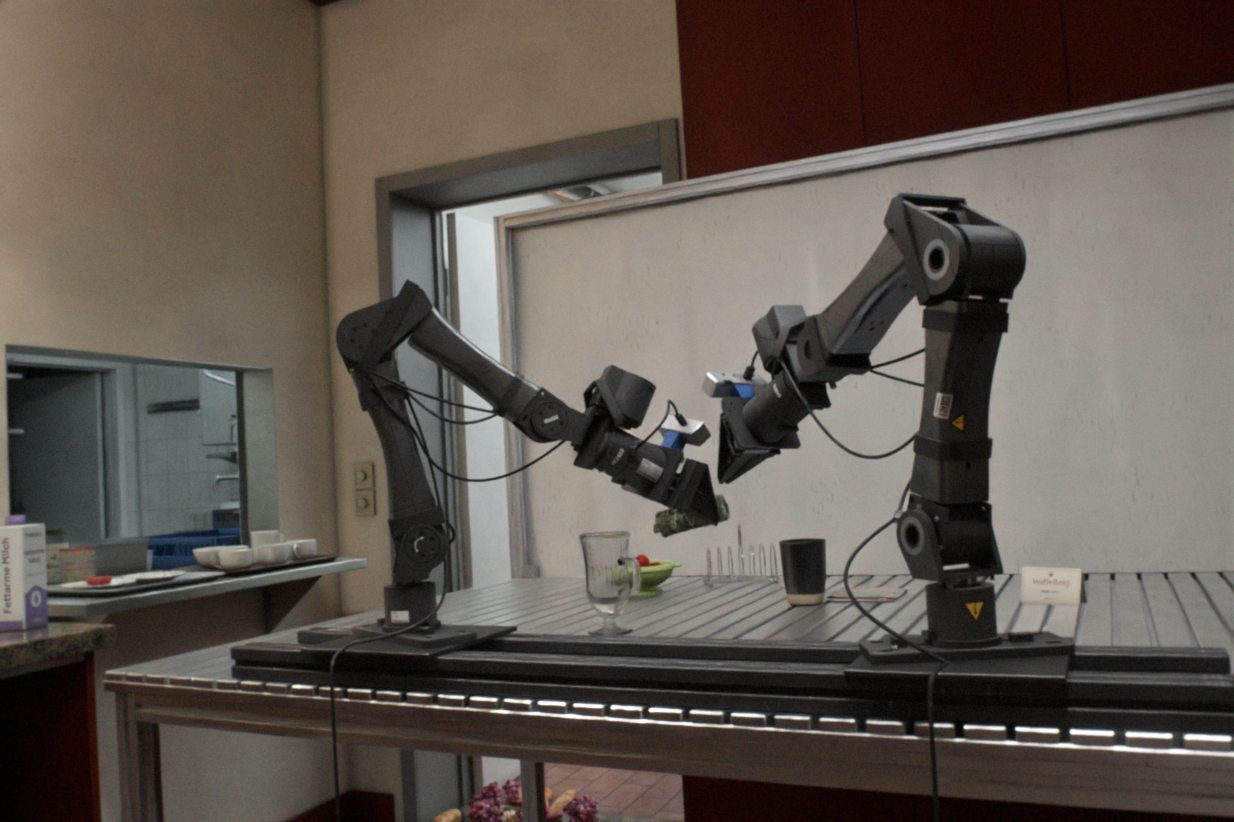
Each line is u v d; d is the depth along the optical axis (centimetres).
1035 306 187.8
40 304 241.7
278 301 319.1
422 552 122.5
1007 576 185.4
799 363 117.9
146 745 137.8
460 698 110.9
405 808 323.2
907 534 98.2
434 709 112.4
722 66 287.5
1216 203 174.9
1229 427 173.4
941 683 89.8
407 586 123.5
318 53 345.2
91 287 255.5
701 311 217.5
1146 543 178.5
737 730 96.8
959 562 97.1
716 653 111.9
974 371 94.4
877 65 269.8
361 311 122.6
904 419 198.6
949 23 262.5
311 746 317.9
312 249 335.9
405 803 323.2
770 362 124.5
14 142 237.8
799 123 278.1
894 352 199.6
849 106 272.6
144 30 276.2
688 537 218.1
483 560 361.3
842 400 203.7
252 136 313.1
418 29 329.9
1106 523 181.9
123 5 270.0
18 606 176.9
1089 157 184.1
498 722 108.7
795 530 207.2
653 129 294.2
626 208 225.7
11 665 161.3
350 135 339.9
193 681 129.3
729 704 98.5
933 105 263.7
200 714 131.2
